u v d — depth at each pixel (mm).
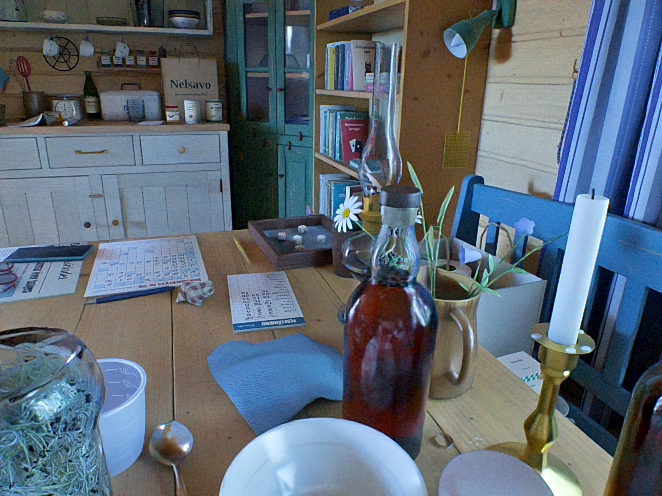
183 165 2193
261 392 504
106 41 2335
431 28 1276
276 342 616
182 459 412
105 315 683
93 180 2089
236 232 1073
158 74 2461
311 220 1104
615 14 828
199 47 2481
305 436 388
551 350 355
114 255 908
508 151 1318
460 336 492
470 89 1375
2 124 2013
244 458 354
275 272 840
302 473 380
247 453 358
